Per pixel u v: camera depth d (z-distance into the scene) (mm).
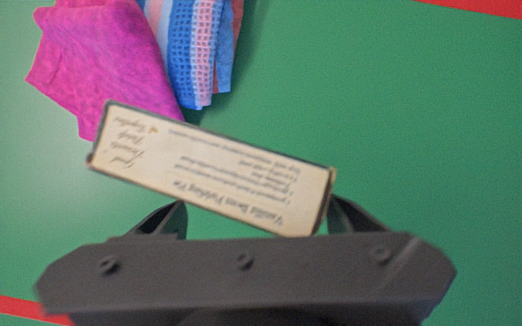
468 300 353
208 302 72
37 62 345
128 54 283
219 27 310
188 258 83
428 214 351
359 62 347
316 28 347
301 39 348
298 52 349
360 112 349
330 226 149
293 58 349
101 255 85
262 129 354
